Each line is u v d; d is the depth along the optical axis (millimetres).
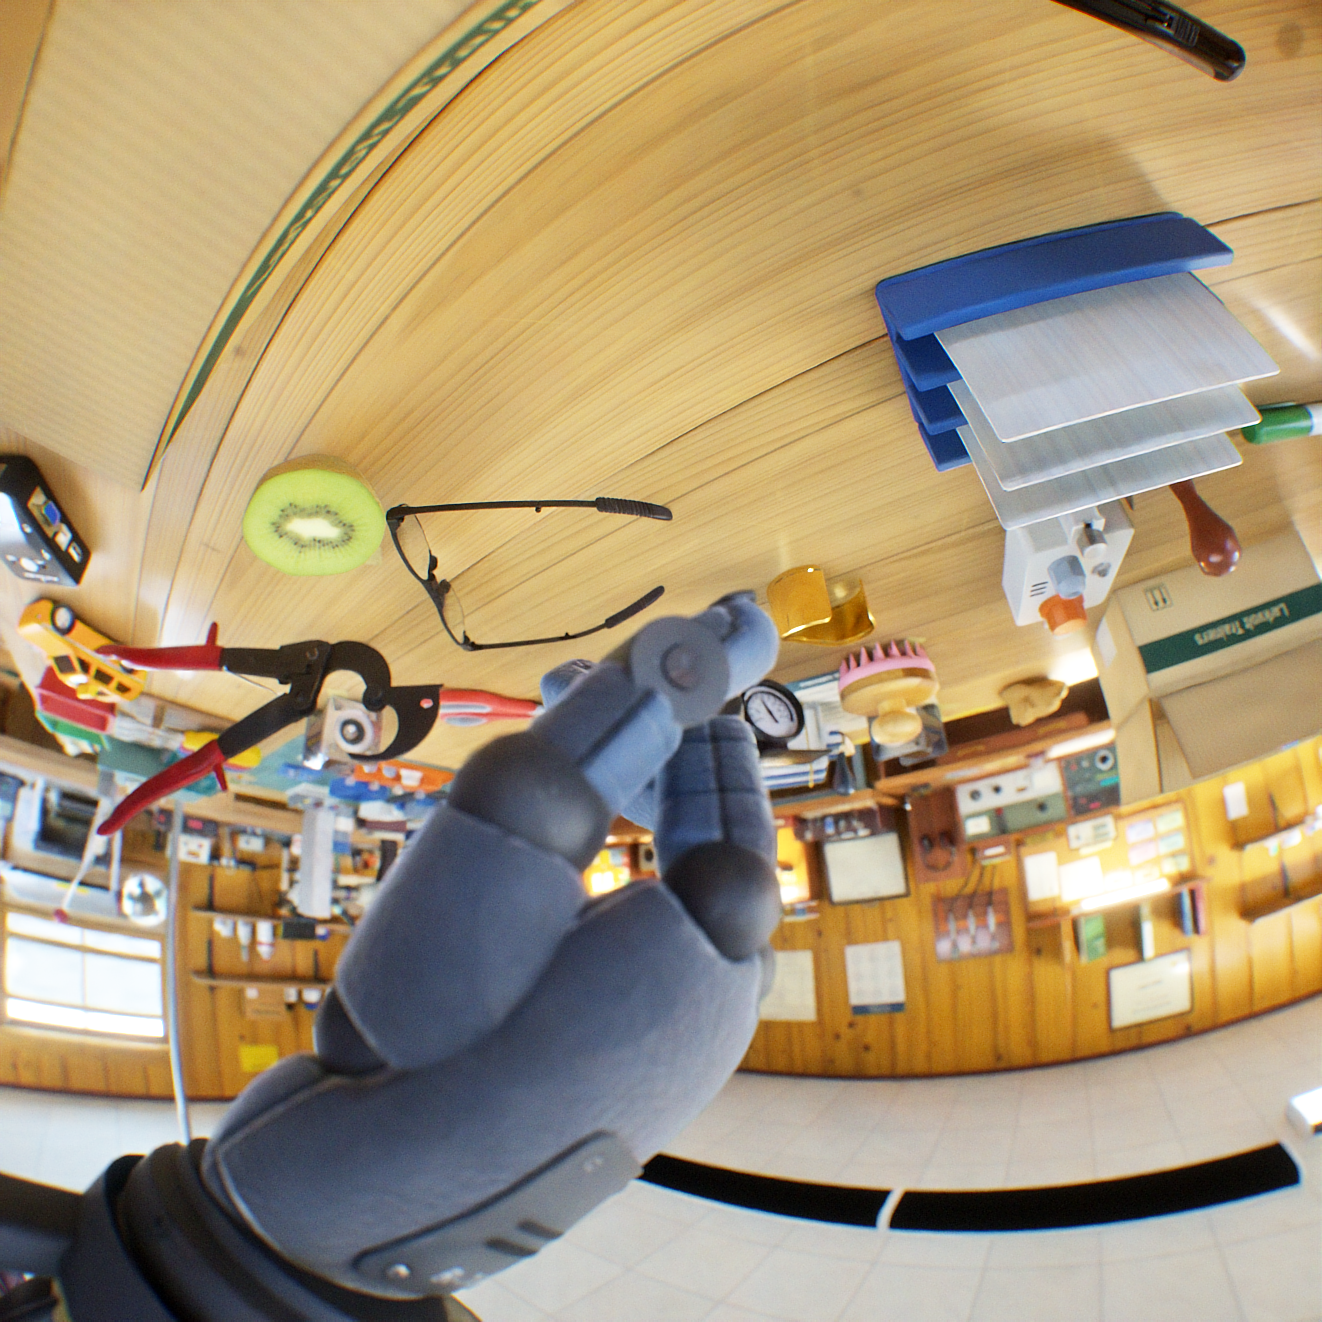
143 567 226
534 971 54
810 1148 1561
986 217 110
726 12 63
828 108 87
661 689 79
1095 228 100
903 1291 623
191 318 54
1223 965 1361
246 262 50
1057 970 1889
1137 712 327
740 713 104
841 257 131
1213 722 249
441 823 62
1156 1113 950
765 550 279
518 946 54
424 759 645
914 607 346
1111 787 1809
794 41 70
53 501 152
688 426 198
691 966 60
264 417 161
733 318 154
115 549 205
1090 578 246
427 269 125
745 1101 2162
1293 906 1110
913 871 2514
